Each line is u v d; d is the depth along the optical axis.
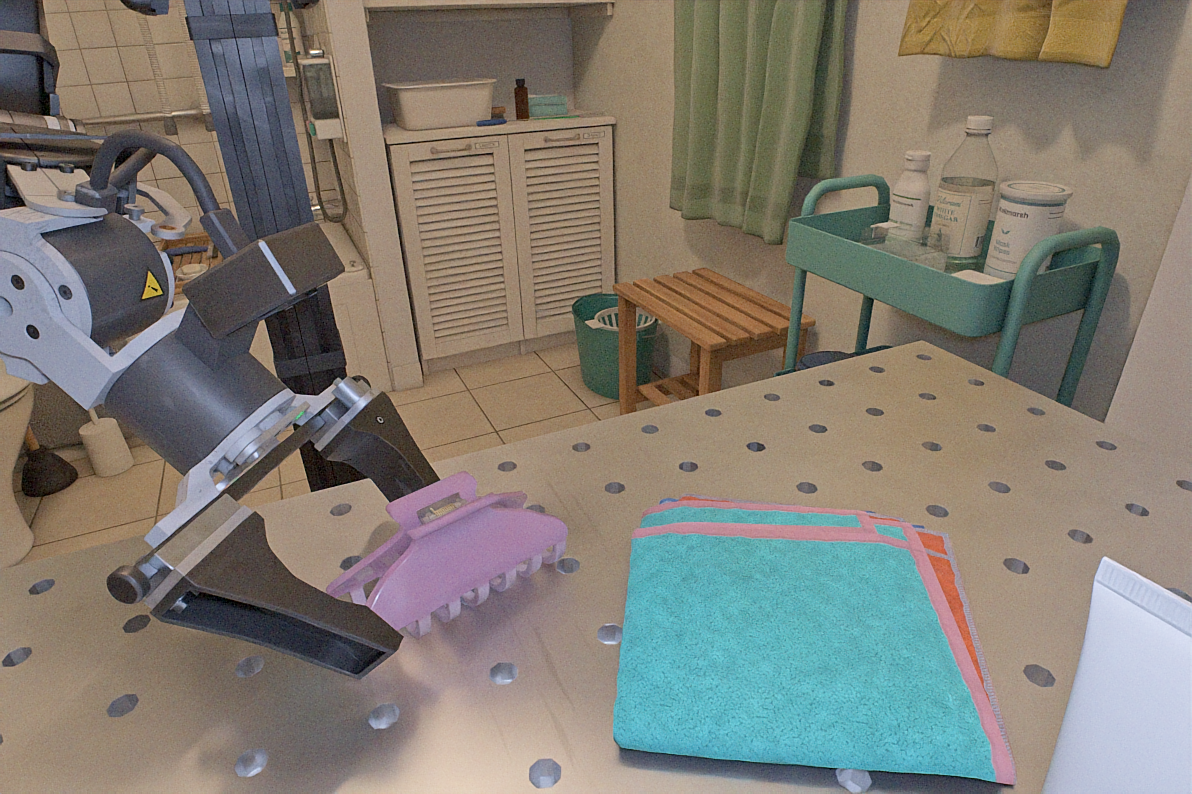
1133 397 0.767
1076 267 0.927
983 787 0.249
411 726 0.279
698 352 2.029
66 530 1.697
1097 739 0.134
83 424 1.938
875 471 0.430
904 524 0.369
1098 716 0.134
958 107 1.177
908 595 0.311
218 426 0.272
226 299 0.251
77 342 0.253
